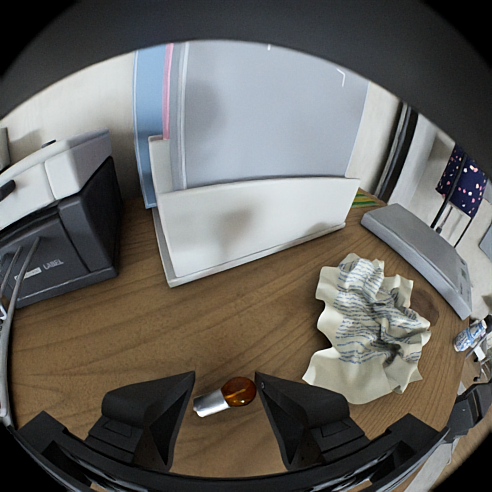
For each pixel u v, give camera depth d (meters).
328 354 0.125
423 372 0.102
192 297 0.166
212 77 0.084
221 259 0.179
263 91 0.107
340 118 0.159
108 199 0.177
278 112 0.126
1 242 0.054
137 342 0.121
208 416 0.088
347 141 0.189
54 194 0.081
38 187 0.066
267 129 0.133
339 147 0.189
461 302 0.145
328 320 0.149
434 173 0.972
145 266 0.186
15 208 0.055
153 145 0.137
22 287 0.082
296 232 0.221
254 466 0.059
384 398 0.093
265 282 0.191
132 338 0.122
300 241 0.241
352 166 0.667
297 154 0.167
